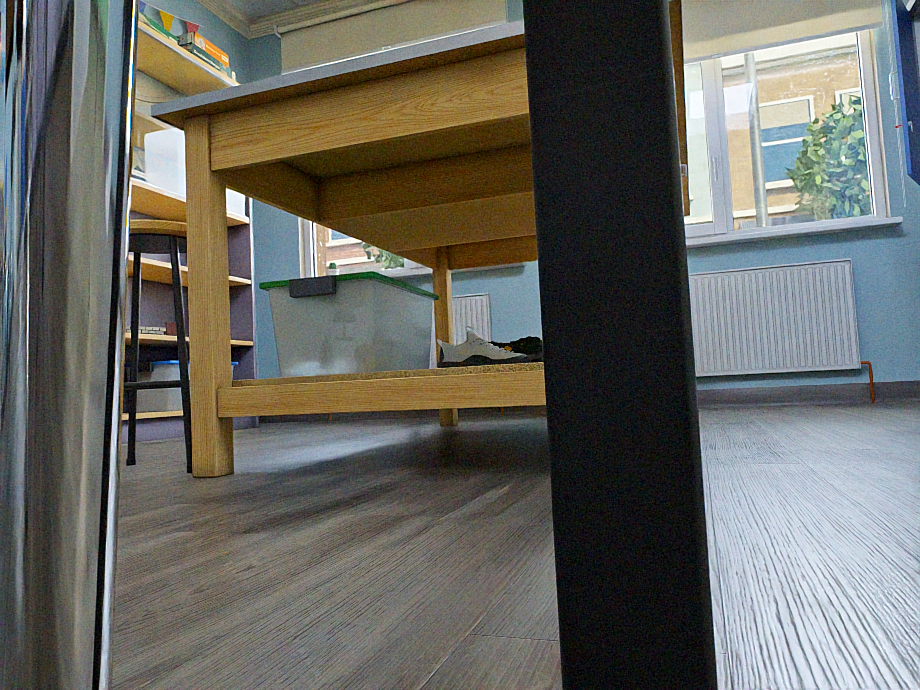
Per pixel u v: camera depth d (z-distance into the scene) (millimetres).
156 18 3905
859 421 2282
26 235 87
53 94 85
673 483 175
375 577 684
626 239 182
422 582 658
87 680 100
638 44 183
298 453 2135
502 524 910
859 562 651
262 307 4606
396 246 2652
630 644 177
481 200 2048
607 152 185
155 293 3736
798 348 3470
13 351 89
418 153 2018
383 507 1086
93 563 98
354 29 4341
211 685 446
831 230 3420
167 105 1632
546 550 759
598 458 182
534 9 193
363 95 1527
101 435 96
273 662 480
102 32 86
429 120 1471
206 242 1640
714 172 3718
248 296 3988
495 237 2578
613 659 178
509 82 1415
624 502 179
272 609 598
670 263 178
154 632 553
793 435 1919
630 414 180
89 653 100
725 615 528
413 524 940
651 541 176
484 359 2159
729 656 451
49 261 88
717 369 3588
